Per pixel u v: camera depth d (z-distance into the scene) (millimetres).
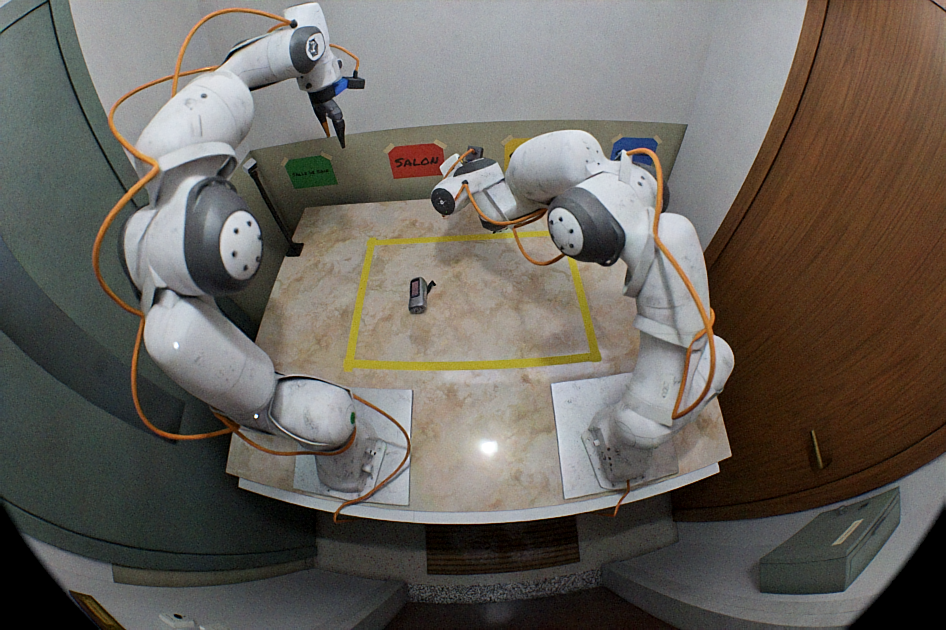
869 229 389
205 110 271
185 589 264
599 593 773
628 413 413
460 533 1130
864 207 403
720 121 962
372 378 837
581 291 1007
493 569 990
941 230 163
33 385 164
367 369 855
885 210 335
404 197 1396
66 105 297
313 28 490
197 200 247
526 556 1029
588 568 947
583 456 658
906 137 243
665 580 557
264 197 964
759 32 656
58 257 308
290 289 1045
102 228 175
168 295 249
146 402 497
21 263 197
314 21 504
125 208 530
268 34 452
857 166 413
